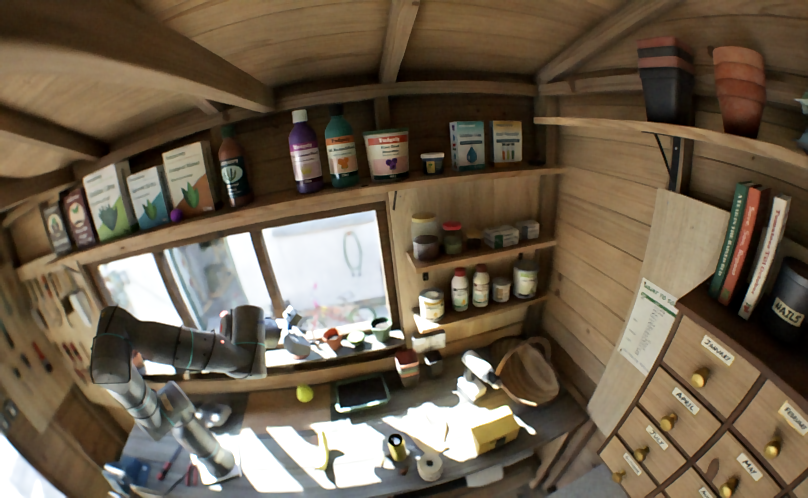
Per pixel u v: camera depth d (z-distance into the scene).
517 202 1.093
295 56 0.672
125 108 0.551
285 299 2.993
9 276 0.480
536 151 1.098
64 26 0.055
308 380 1.184
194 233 0.854
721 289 0.295
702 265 0.438
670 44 0.304
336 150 0.762
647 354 0.616
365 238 2.951
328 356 1.092
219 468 0.699
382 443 0.909
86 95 0.383
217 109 0.723
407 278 1.104
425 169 0.859
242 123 0.830
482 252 0.989
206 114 0.780
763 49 0.164
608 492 0.566
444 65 0.879
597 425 0.819
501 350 1.214
